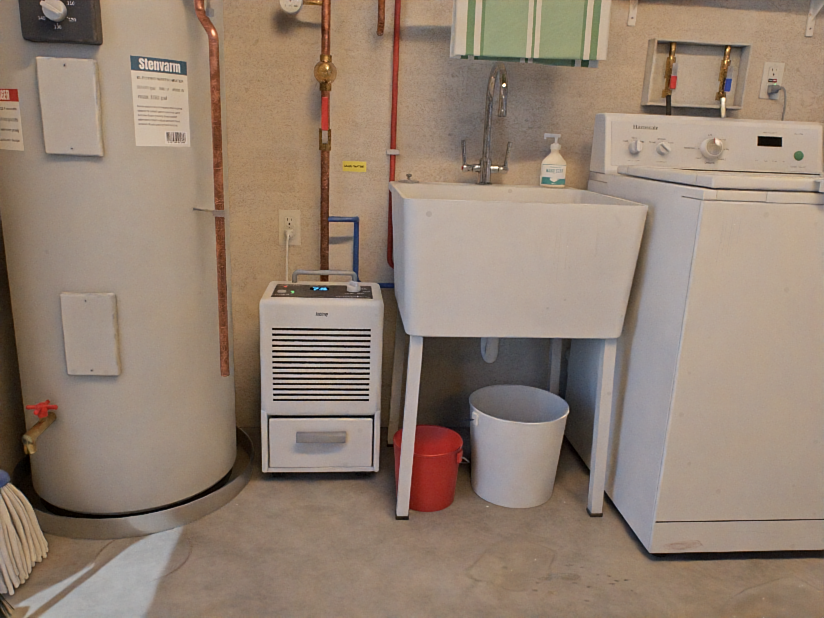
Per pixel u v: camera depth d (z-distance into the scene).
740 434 1.557
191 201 1.598
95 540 1.636
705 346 1.490
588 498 1.844
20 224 1.517
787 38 2.114
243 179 2.079
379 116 2.066
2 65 1.429
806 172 1.880
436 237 1.556
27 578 1.491
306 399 1.862
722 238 1.427
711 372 1.508
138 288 1.555
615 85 2.105
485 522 1.781
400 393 2.144
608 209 1.571
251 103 2.023
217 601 1.442
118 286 1.536
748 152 1.982
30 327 1.584
